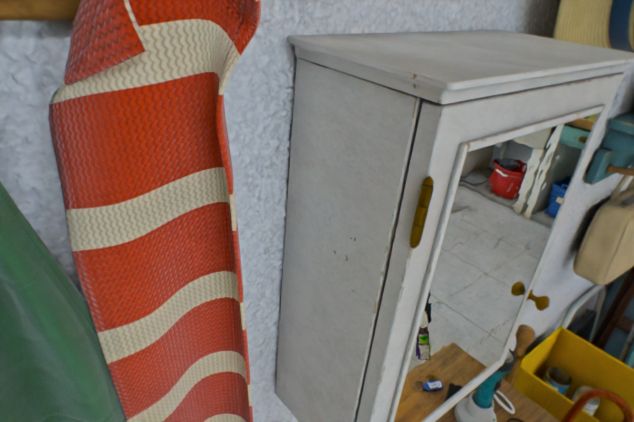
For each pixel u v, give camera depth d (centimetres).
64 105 25.8
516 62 34.3
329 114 36.6
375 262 36.8
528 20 59.7
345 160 36.5
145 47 21.9
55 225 32.0
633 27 57.3
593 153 100.8
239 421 45.8
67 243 33.1
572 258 129.3
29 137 28.6
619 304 179.7
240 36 26.0
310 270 44.8
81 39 23.4
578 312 171.5
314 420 52.2
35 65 27.1
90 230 27.8
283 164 43.4
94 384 30.8
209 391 42.9
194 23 25.4
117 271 29.3
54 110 26.3
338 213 39.0
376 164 33.9
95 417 32.0
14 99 27.2
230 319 38.8
